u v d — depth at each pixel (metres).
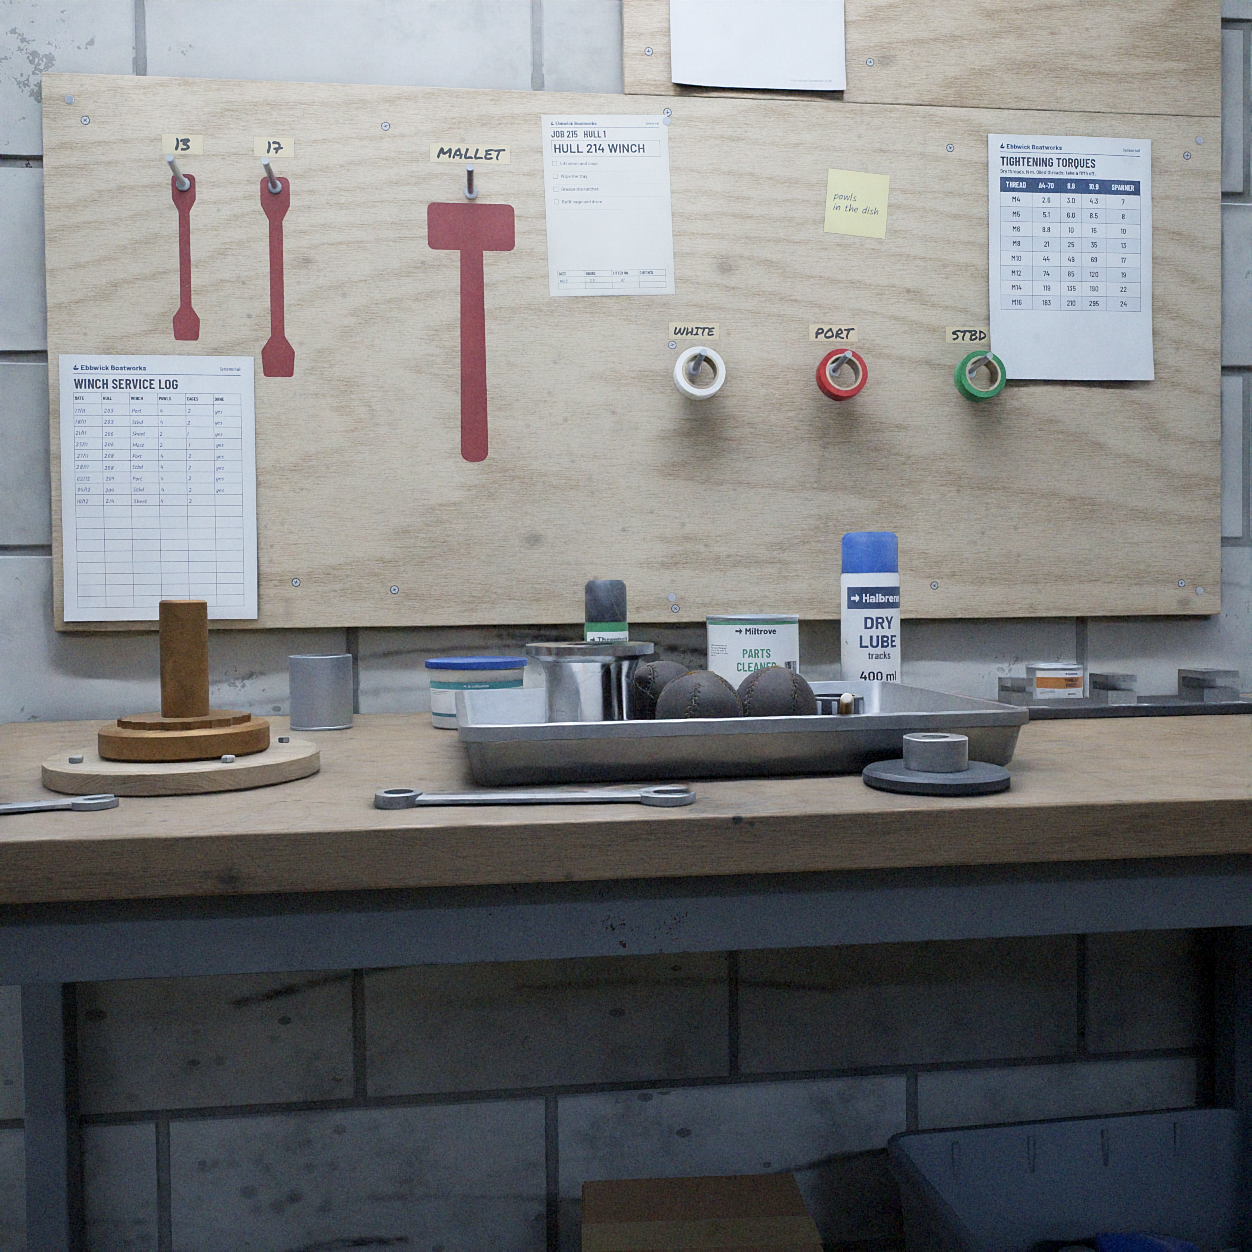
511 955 0.763
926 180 1.434
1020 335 1.449
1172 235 1.474
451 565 1.377
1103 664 1.498
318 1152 1.394
